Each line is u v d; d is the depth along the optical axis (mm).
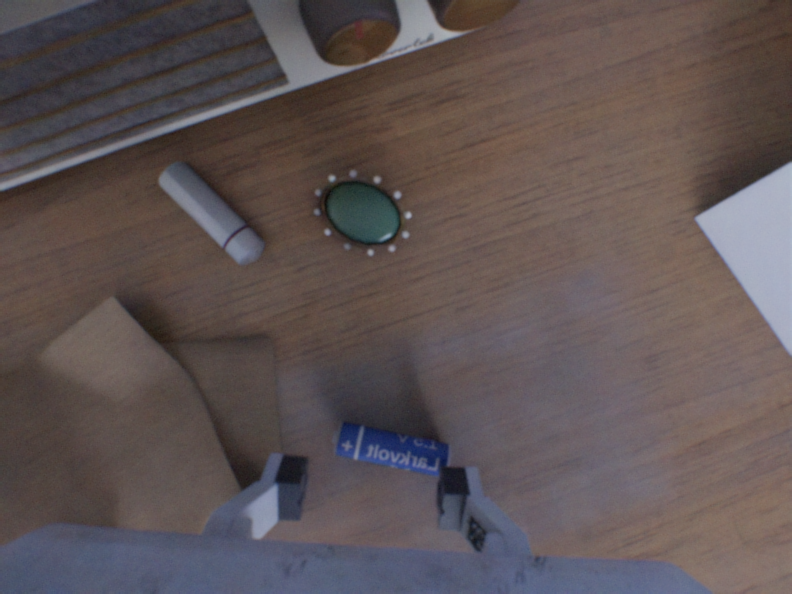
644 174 209
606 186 208
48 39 117
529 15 205
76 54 126
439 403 209
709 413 213
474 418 210
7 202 202
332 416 209
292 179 205
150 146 203
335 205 197
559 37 206
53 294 204
